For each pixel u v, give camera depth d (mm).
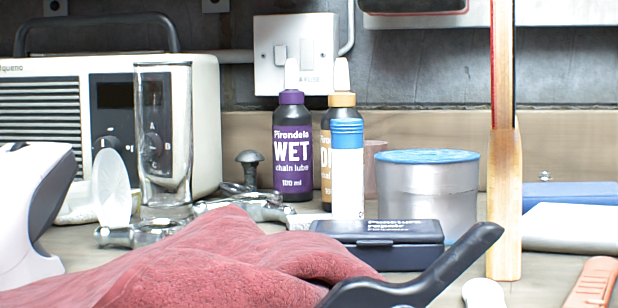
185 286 381
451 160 627
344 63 772
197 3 942
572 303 448
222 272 389
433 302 486
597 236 579
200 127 822
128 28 963
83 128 821
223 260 398
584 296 461
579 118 845
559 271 548
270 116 913
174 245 479
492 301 457
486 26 840
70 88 819
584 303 447
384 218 654
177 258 396
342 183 649
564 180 854
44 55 916
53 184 551
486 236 345
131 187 811
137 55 807
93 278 471
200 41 946
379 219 605
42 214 535
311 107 926
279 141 830
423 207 632
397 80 903
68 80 819
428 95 898
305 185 835
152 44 959
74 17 859
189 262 393
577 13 819
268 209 726
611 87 857
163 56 793
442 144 877
